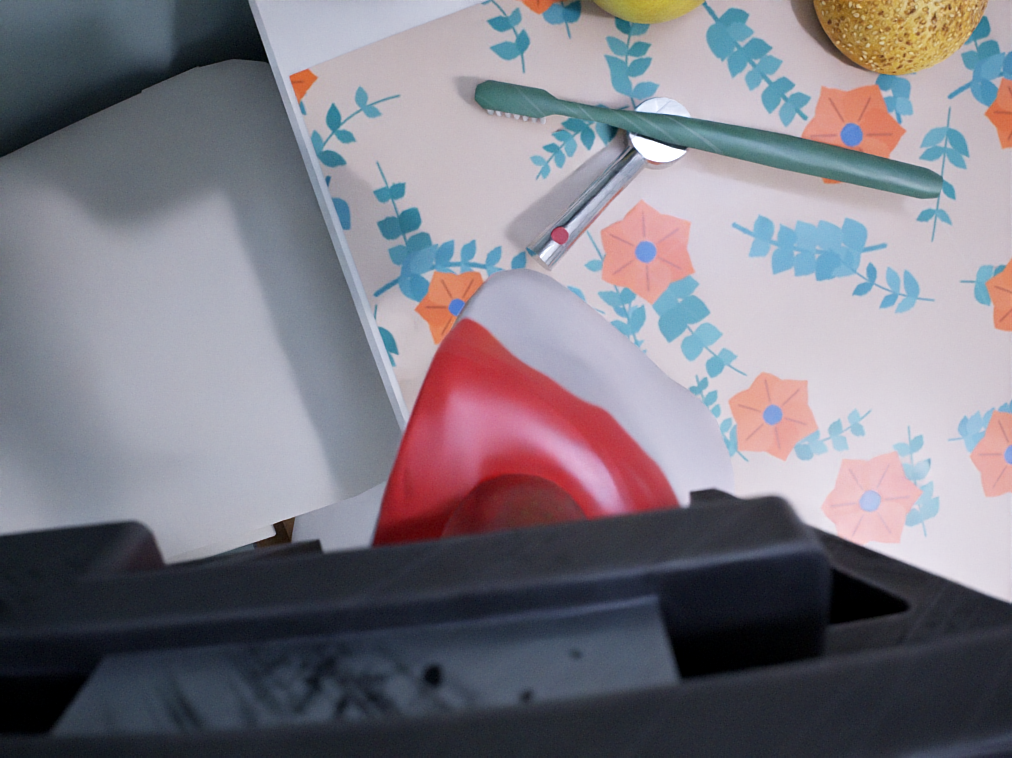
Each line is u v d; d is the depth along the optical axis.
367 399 0.519
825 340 0.285
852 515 0.292
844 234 0.281
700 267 0.284
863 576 0.077
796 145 0.257
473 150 0.282
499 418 0.109
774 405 0.288
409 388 0.292
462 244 0.286
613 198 0.270
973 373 0.284
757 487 0.292
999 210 0.277
